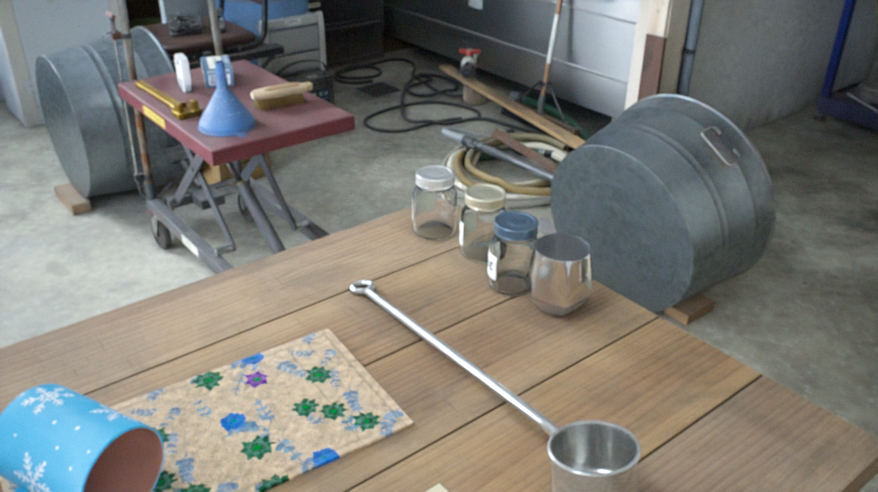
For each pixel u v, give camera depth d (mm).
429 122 3950
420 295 1070
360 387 897
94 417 712
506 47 4129
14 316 2502
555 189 2602
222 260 2451
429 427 847
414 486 775
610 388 906
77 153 2963
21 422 712
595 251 2576
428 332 952
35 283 2670
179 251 2866
